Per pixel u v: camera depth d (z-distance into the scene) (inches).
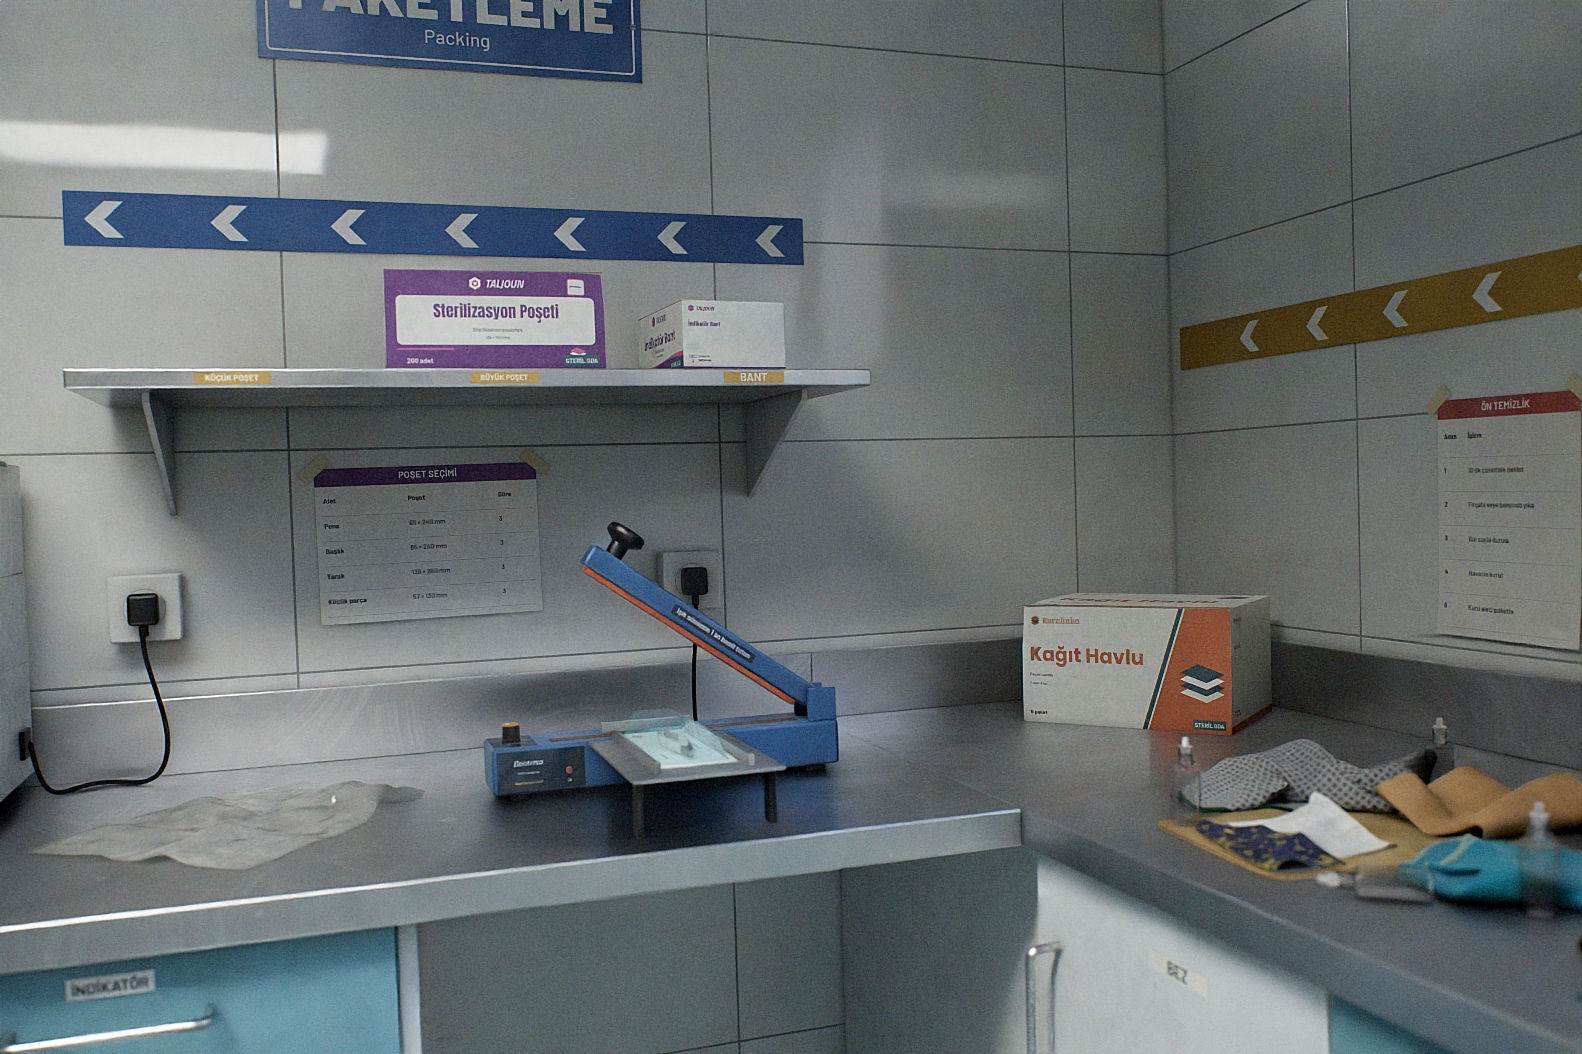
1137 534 88.27
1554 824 48.98
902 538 82.72
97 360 67.86
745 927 79.79
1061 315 86.12
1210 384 85.04
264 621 70.70
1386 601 71.55
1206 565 86.15
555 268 75.43
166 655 69.16
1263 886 44.47
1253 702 74.68
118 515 68.31
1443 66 66.47
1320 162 74.94
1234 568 83.49
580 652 76.27
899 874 73.09
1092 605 75.42
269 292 70.50
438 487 73.44
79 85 67.36
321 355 71.41
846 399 81.34
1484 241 64.58
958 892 66.22
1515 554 63.49
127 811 60.68
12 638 62.59
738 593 79.30
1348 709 73.70
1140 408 88.19
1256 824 51.42
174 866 51.03
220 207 69.58
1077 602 77.97
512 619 74.98
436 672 73.66
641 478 77.26
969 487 84.17
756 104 79.15
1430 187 67.59
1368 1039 38.89
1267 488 80.28
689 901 78.63
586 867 50.31
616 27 76.17
